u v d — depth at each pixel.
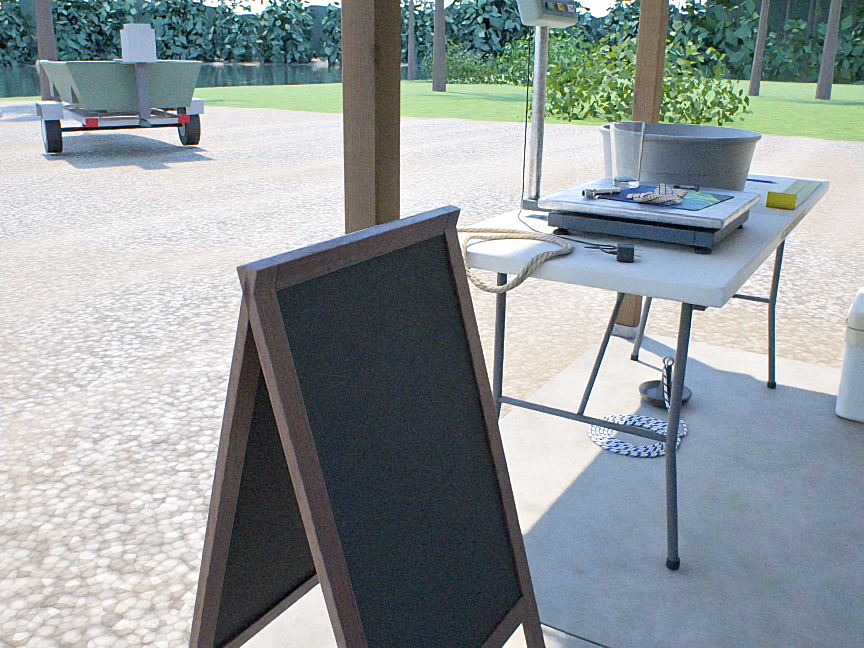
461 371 1.382
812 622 1.717
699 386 2.967
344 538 1.101
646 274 1.567
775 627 1.703
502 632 1.409
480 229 1.909
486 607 1.384
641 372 3.093
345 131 1.668
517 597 1.475
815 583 1.848
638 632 1.690
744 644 1.653
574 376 3.047
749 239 1.885
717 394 2.898
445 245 1.373
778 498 2.212
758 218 2.136
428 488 1.273
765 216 2.166
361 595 1.119
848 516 2.123
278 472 1.256
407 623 1.199
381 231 1.195
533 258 1.661
